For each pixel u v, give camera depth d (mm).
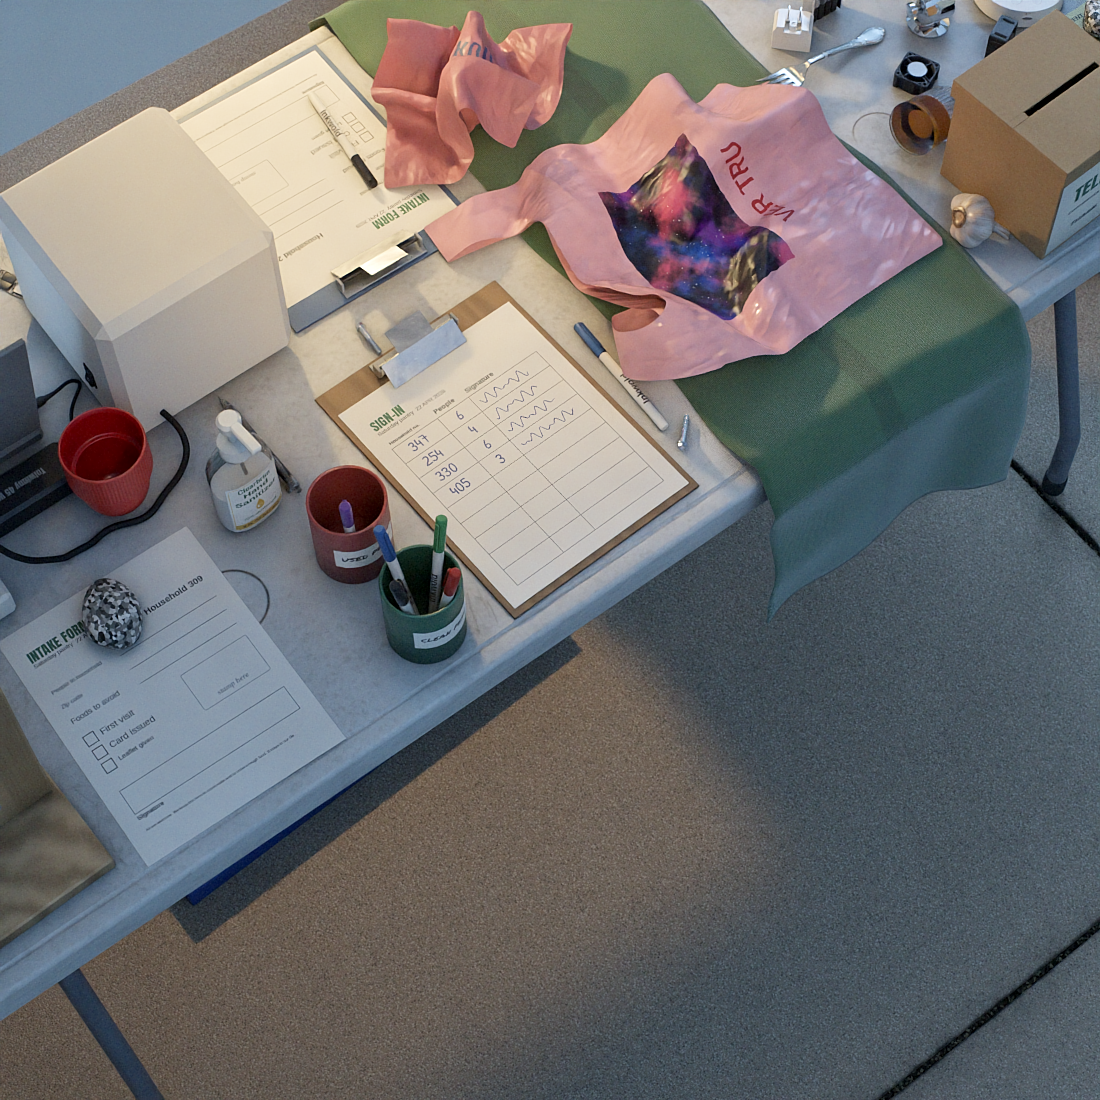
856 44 2448
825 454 2205
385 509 2068
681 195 2315
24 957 1959
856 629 2942
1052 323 3177
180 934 2742
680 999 2700
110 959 2726
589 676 2911
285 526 2169
